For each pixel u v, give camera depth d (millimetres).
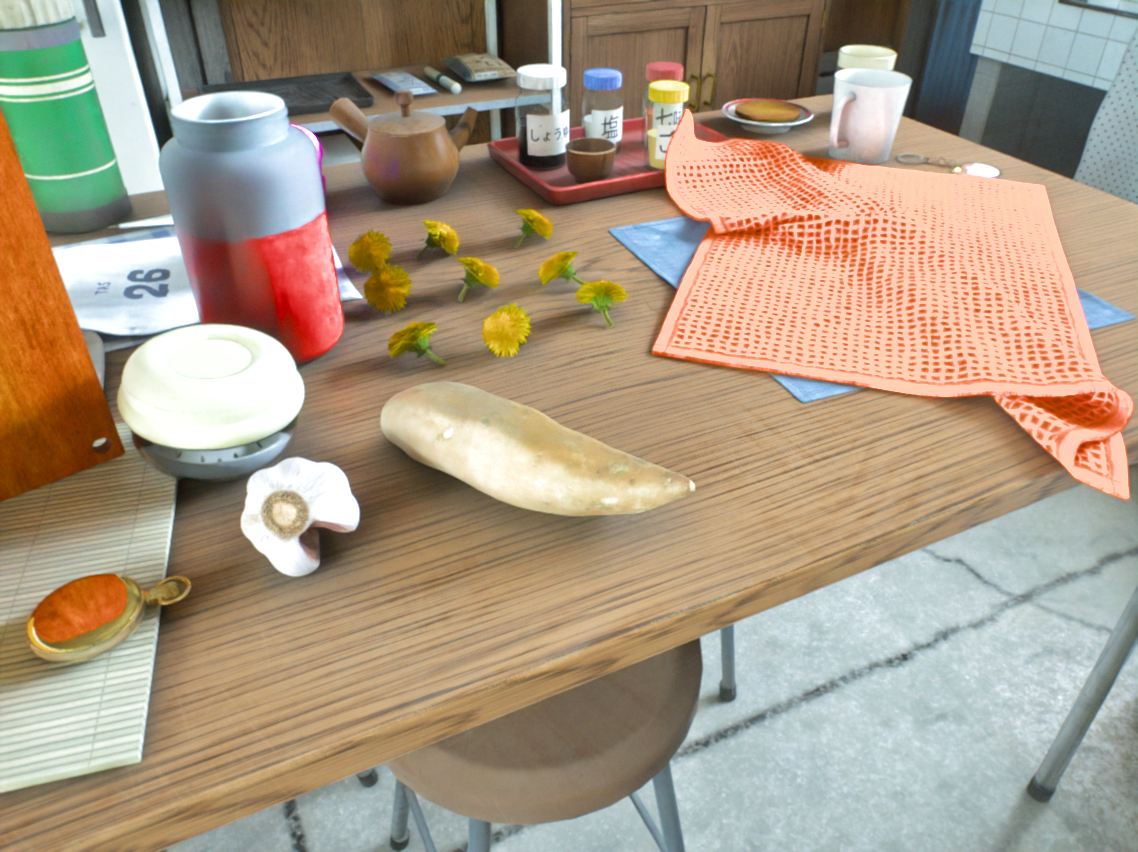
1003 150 2216
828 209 815
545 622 421
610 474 456
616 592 438
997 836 1061
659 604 431
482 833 709
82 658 388
